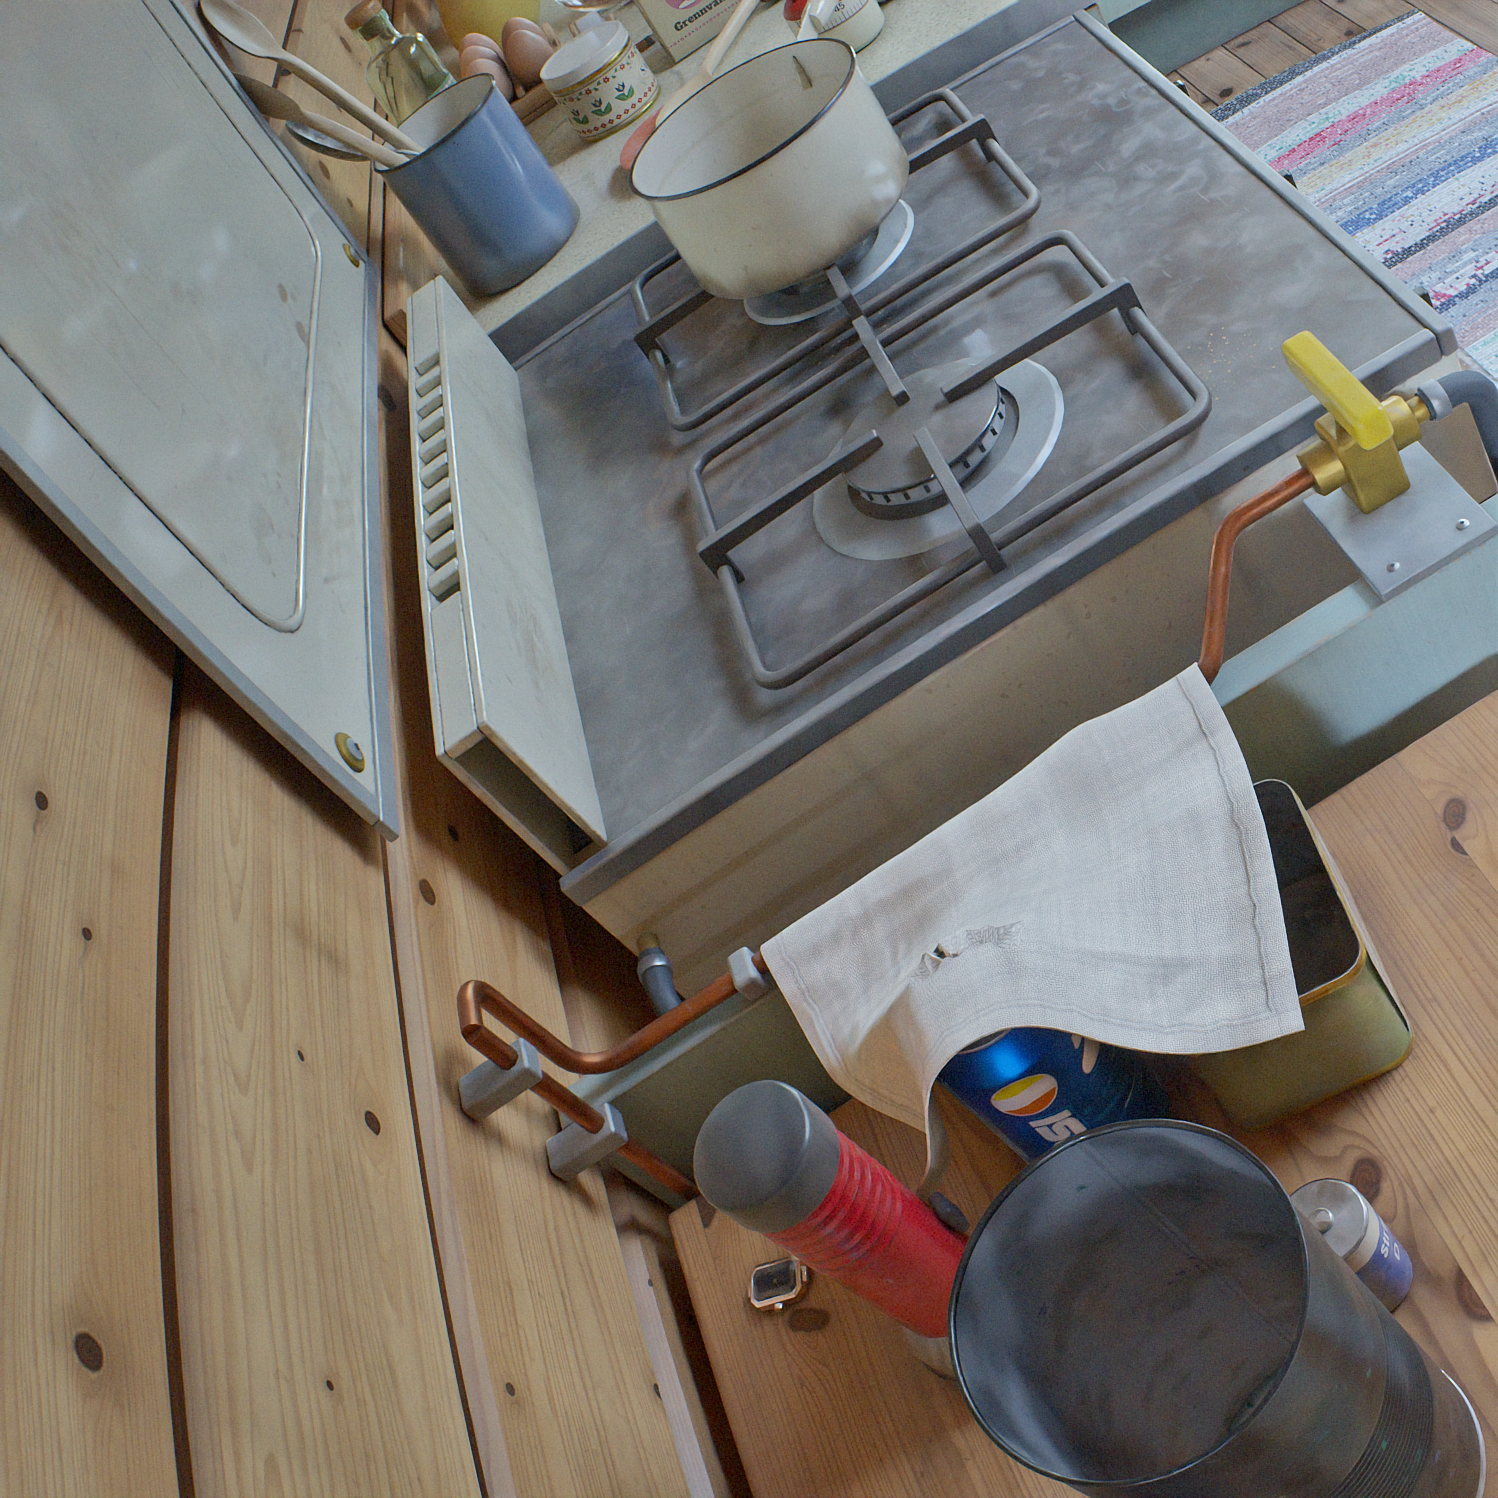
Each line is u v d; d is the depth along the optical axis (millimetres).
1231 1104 658
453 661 765
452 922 731
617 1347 647
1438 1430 518
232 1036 504
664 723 842
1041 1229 475
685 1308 733
